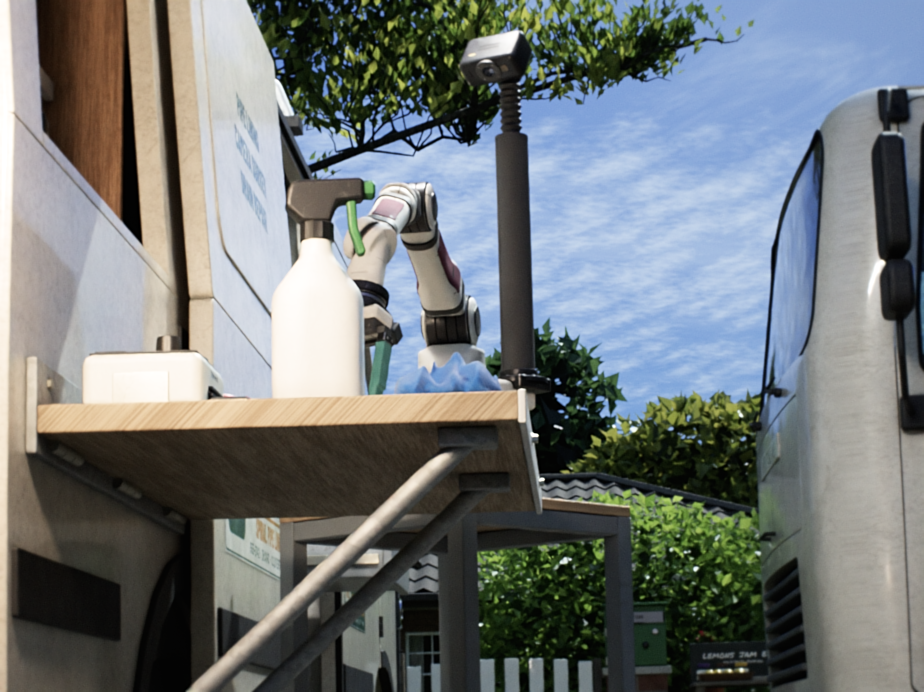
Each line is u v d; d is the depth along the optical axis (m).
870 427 6.044
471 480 2.559
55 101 3.111
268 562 3.539
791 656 6.786
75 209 2.452
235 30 3.642
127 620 2.655
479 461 2.459
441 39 12.771
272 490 2.691
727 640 12.701
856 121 6.292
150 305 2.883
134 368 2.248
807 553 6.274
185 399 2.239
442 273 3.200
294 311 2.231
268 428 2.178
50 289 2.319
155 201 3.057
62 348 2.366
